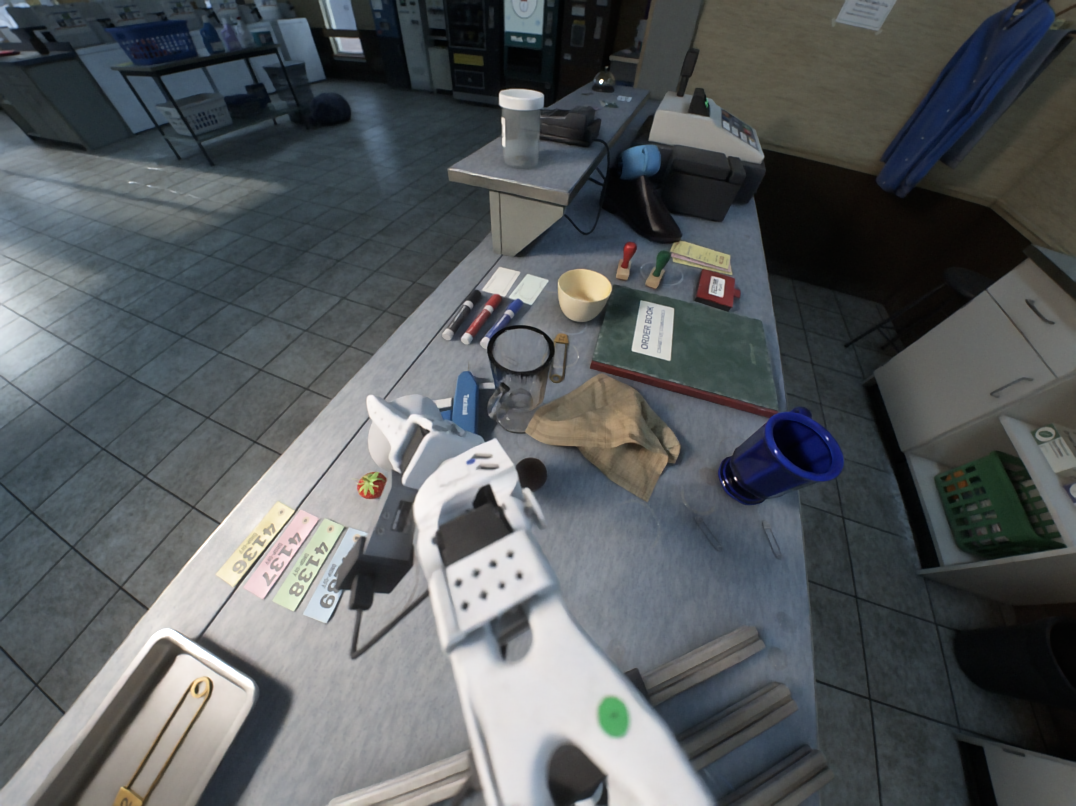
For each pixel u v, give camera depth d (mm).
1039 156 1420
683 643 305
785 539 370
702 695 280
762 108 1738
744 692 282
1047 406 973
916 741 857
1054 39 983
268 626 292
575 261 701
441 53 4850
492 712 100
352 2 4924
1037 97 1288
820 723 890
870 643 1019
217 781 223
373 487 353
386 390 468
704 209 844
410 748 249
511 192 572
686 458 429
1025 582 945
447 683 277
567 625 119
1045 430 974
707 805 78
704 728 257
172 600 295
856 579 1145
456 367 502
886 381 1580
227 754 234
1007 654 853
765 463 326
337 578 183
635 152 721
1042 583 915
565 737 95
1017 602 1057
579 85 4358
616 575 340
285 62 3776
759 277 711
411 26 4688
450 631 113
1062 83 1225
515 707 100
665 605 325
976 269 1645
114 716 231
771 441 314
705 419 469
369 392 464
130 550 1054
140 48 2451
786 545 366
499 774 87
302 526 348
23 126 3573
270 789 225
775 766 248
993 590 1052
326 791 228
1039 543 918
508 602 121
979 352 1173
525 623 141
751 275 713
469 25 4291
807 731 265
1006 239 1519
